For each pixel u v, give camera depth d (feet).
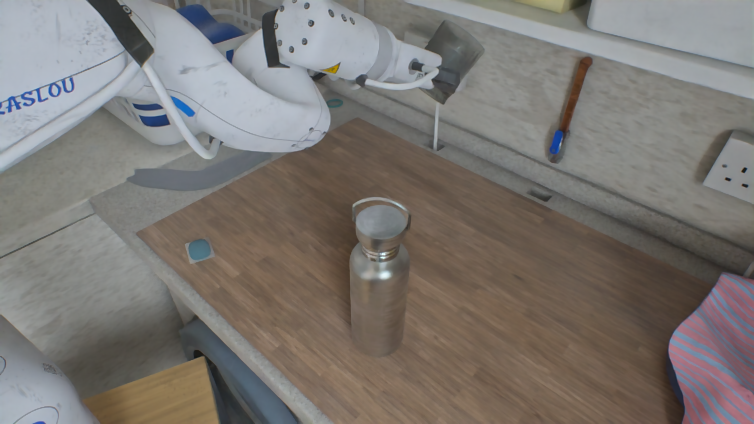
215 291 2.339
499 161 3.214
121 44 0.983
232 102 1.398
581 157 2.837
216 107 1.396
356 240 2.637
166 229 2.676
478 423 1.856
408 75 1.953
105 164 3.171
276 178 3.068
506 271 2.479
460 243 2.634
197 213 2.787
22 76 0.850
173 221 2.729
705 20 1.359
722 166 2.257
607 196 2.799
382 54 1.806
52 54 0.875
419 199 2.929
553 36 1.615
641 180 2.658
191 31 1.323
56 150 3.288
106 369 3.595
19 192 2.924
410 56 1.911
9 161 0.873
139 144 3.367
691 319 1.847
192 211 2.800
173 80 1.311
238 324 2.191
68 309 3.126
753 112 2.155
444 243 2.632
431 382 1.986
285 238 2.638
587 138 2.754
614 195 2.776
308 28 1.526
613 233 2.739
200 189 2.982
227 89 1.377
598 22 1.543
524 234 2.701
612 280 2.445
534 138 2.993
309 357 2.066
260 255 2.534
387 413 1.880
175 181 3.021
